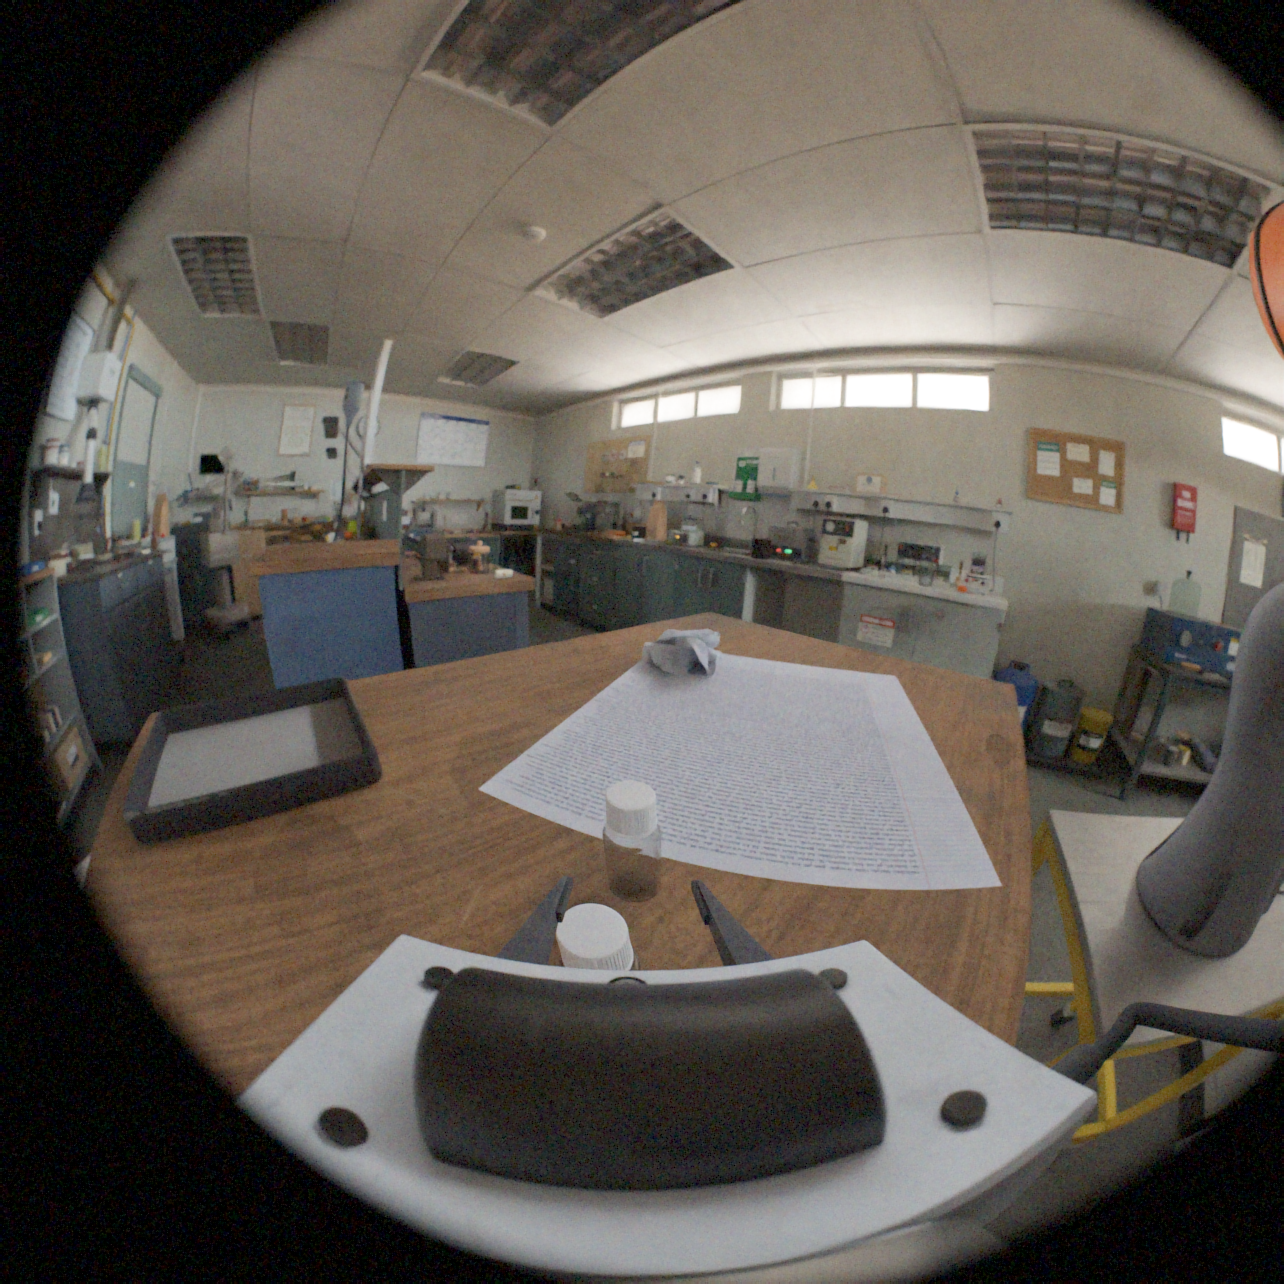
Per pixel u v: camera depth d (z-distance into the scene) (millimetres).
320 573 902
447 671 517
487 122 532
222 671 1193
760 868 263
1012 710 572
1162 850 256
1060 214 769
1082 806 1318
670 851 273
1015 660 2033
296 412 2334
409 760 300
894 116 579
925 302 1698
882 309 1886
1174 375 1272
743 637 906
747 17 274
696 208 1200
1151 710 1589
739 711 540
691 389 3531
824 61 413
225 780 135
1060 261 976
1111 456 1666
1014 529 2107
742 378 3111
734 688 617
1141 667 1389
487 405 4355
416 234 1013
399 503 1126
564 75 453
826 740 476
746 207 1181
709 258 1698
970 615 1813
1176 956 126
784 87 538
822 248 1420
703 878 249
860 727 514
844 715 549
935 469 2357
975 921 194
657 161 902
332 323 1487
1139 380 1443
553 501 4848
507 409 4634
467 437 4273
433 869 192
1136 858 304
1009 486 2095
